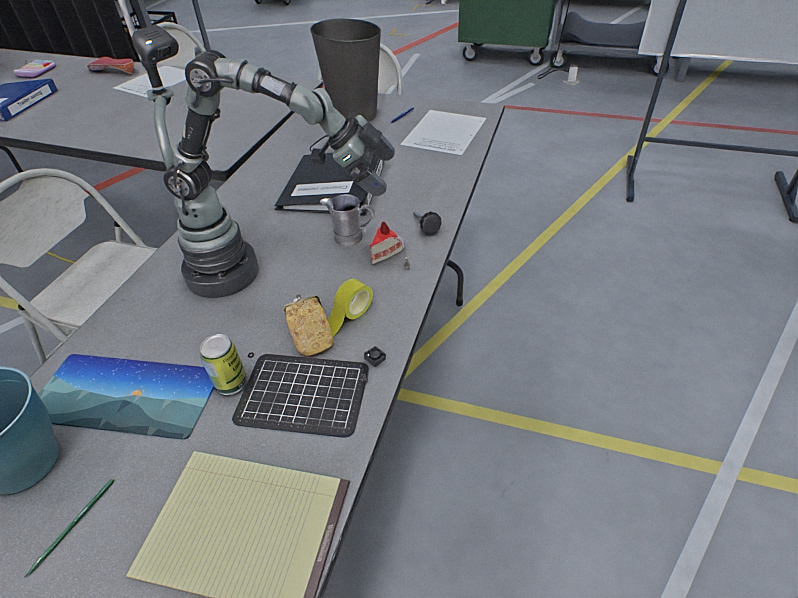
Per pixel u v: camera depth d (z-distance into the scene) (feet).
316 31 5.940
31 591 2.636
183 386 3.510
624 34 13.015
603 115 11.418
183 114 6.607
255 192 5.229
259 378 3.536
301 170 5.380
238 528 2.805
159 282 4.302
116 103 6.935
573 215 8.824
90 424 3.323
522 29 12.945
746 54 7.784
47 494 3.006
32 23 11.826
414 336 3.766
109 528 2.851
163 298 4.161
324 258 4.441
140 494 2.984
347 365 3.587
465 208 4.894
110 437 3.262
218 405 3.403
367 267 4.334
